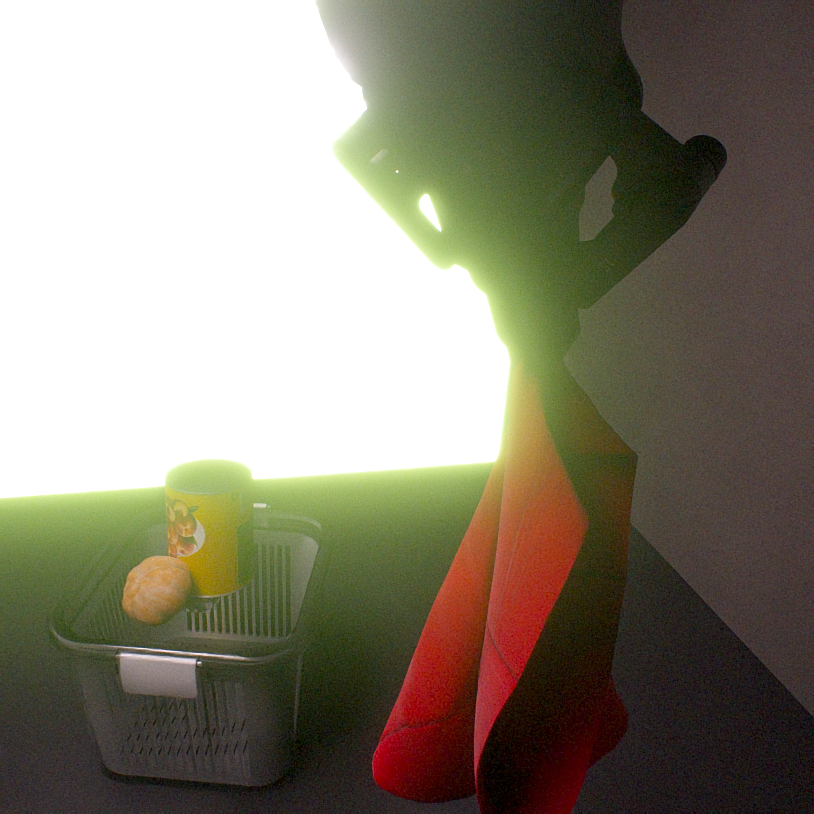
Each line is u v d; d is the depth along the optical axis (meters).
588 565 0.293
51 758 0.651
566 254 0.228
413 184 0.242
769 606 0.876
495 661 0.268
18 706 0.703
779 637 0.862
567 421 0.281
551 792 0.291
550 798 0.291
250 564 0.640
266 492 1.104
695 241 0.972
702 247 0.959
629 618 0.871
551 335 0.253
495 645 0.270
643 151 0.176
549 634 0.295
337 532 1.012
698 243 0.966
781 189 0.818
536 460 0.257
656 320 1.071
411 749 0.326
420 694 0.324
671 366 1.042
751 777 0.667
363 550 0.975
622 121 0.172
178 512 0.594
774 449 0.853
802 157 0.785
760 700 0.757
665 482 1.073
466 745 0.334
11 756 0.650
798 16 0.777
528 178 0.192
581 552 0.293
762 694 0.765
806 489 0.809
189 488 0.592
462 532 1.027
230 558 0.613
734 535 0.931
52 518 1.009
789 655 0.847
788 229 0.812
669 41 0.999
